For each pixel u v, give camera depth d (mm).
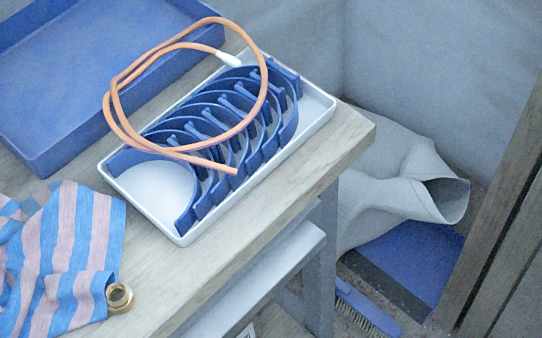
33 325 683
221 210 742
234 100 817
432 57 1528
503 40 1346
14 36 921
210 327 775
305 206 792
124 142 767
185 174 788
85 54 910
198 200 727
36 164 772
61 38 931
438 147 1727
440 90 1580
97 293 687
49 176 800
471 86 1496
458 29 1415
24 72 899
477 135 1587
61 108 859
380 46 1637
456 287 1380
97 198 763
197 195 738
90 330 691
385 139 1551
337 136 807
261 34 1441
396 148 1506
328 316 1242
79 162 813
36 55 916
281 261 815
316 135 810
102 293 684
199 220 745
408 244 1611
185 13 936
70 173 804
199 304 729
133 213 766
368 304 1472
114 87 808
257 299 790
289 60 1583
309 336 1296
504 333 1477
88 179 798
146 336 683
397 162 1489
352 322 1516
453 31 1429
